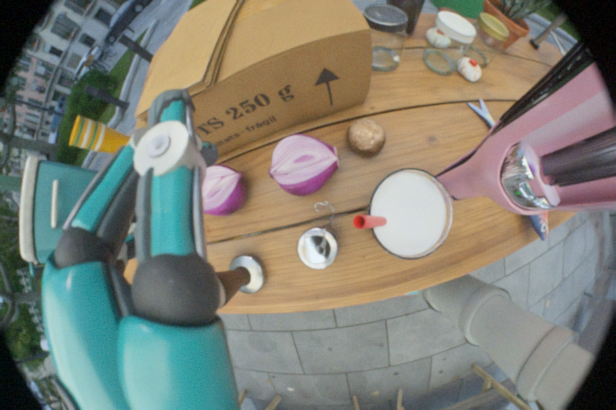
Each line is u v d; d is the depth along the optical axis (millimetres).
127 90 1805
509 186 57
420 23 206
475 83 185
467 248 191
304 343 1036
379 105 227
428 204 130
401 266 214
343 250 233
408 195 134
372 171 228
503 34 89
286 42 120
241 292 265
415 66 213
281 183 196
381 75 226
